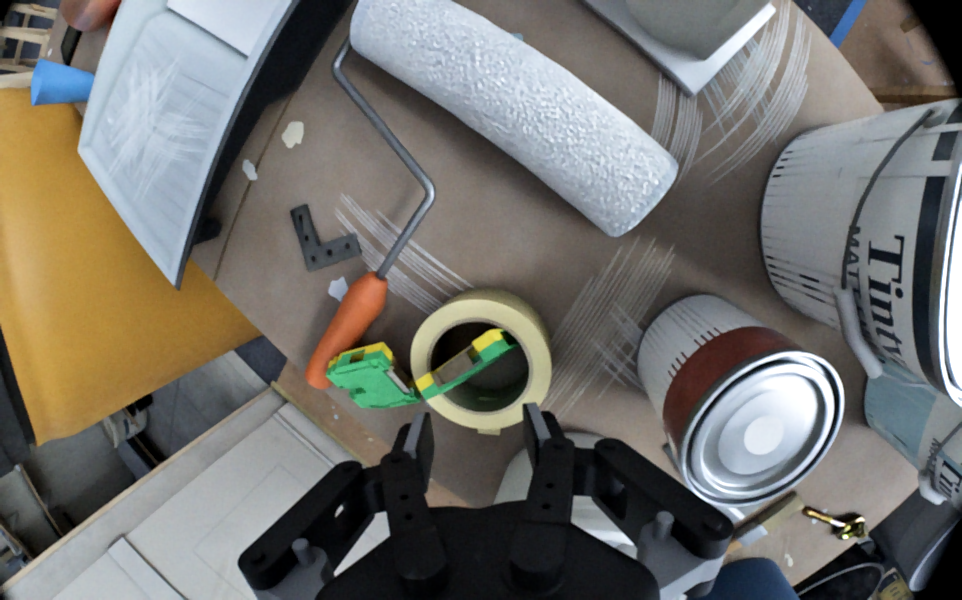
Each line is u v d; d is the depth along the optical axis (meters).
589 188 0.186
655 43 0.186
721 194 0.212
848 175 0.116
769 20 0.160
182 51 0.247
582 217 0.244
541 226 0.254
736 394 0.139
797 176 0.162
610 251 0.246
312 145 0.278
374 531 1.255
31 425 0.413
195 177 0.266
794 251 0.171
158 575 0.638
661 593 0.061
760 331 0.156
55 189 0.389
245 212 0.315
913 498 0.236
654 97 0.206
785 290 0.200
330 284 0.312
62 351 0.432
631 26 0.187
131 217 0.278
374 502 0.117
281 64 0.225
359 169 0.274
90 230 0.464
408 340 0.308
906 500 0.247
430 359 0.265
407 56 0.186
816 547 0.262
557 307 0.268
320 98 0.264
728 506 0.155
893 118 0.090
